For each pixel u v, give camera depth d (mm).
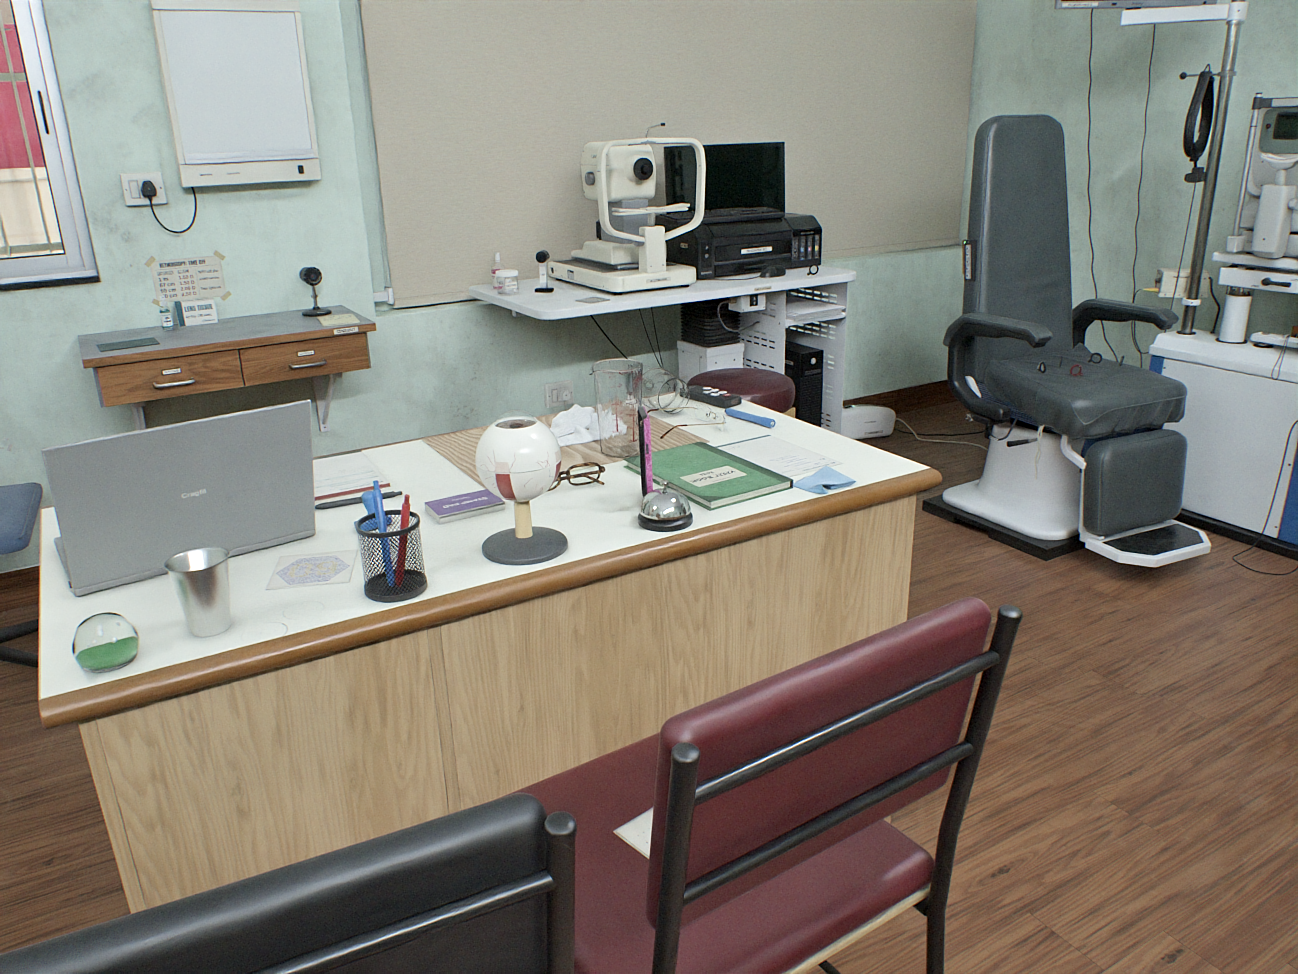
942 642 936
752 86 3806
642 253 3046
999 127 3093
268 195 2981
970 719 1029
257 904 622
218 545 1373
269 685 1189
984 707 1009
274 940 631
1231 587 2838
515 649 1356
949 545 3183
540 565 1344
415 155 3236
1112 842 1855
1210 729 2186
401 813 1339
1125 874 1775
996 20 4206
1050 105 4065
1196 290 3228
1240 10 2922
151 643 1165
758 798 870
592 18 3404
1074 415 2868
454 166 3312
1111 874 1776
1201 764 2069
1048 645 2560
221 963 620
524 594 1300
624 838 1188
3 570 2907
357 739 1272
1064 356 3263
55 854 1907
